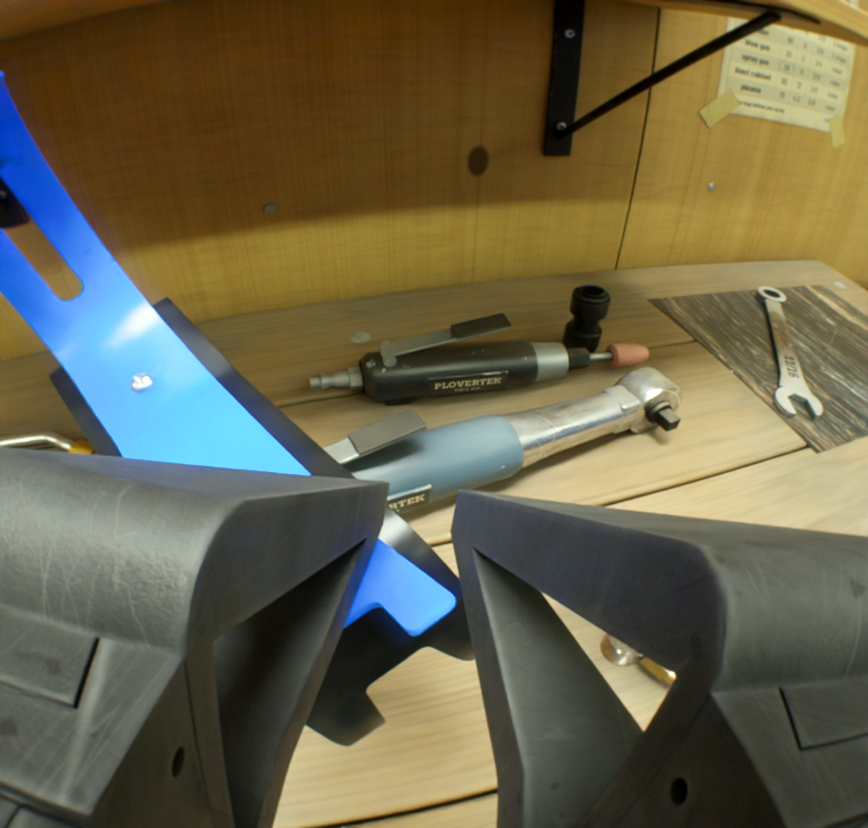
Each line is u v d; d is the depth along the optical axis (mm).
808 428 348
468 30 329
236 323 452
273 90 334
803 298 500
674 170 458
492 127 395
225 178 375
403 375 346
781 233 547
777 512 293
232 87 324
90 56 273
